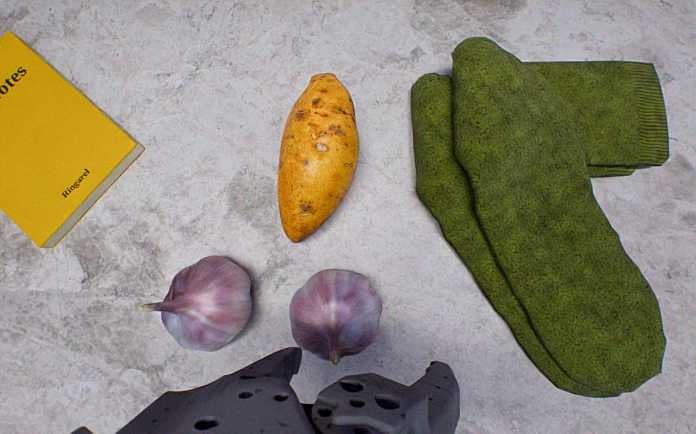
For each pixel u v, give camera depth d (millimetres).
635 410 189
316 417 61
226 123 226
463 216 196
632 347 179
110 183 221
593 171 202
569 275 186
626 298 183
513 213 189
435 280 205
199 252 214
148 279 213
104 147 217
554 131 182
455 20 230
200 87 231
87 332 209
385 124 221
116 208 221
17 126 222
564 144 184
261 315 206
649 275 200
